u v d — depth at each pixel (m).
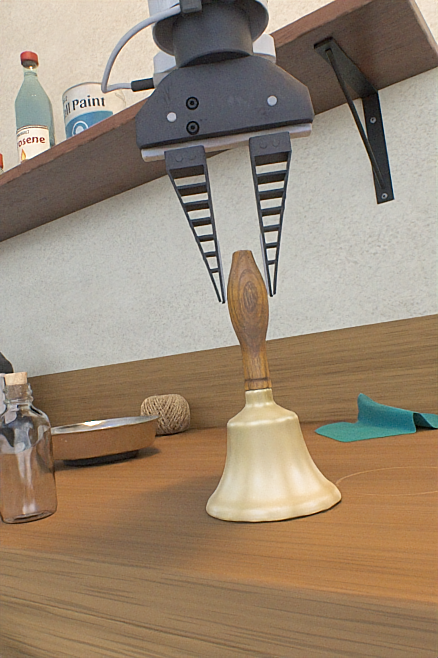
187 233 0.957
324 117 0.809
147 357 1.012
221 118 0.330
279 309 0.854
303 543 0.250
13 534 0.330
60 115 1.148
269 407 0.327
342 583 0.200
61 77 1.146
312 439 0.601
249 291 0.331
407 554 0.221
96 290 1.088
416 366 0.717
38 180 0.935
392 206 0.753
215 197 0.922
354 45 0.645
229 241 0.907
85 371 1.079
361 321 0.779
